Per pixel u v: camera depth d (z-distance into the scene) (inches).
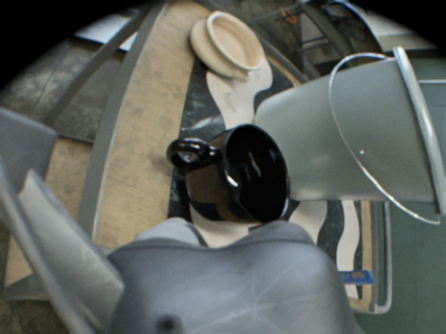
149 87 10.70
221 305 2.45
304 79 20.58
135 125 10.71
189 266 2.63
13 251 26.41
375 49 60.54
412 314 79.07
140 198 11.65
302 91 13.76
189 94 12.48
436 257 74.49
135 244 2.89
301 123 14.10
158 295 2.35
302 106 13.71
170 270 2.54
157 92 11.12
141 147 11.21
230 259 2.76
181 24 10.79
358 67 11.52
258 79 16.59
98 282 2.33
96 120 36.49
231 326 2.39
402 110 10.27
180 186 13.06
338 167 14.73
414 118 10.12
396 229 82.10
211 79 13.40
